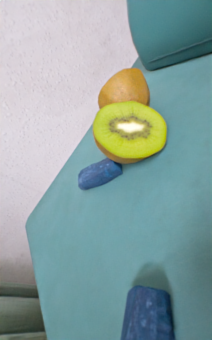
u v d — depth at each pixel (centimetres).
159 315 7.8
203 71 15.6
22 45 24.3
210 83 14.4
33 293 30.7
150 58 20.1
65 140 31.5
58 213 21.2
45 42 25.5
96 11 27.4
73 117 30.9
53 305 14.6
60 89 28.4
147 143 13.1
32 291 30.5
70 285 14.3
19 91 25.8
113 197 15.8
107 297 11.6
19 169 29.3
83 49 28.2
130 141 13.0
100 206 16.5
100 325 11.0
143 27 18.1
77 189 20.8
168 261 10.1
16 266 34.8
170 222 11.1
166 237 10.8
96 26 28.1
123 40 30.9
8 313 24.8
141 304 8.2
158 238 11.1
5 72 24.3
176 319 8.6
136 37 19.4
